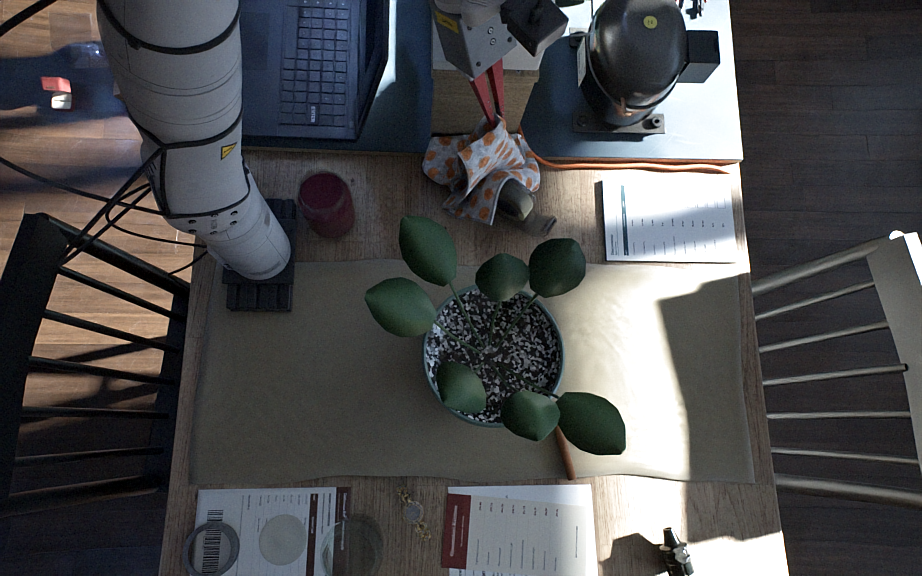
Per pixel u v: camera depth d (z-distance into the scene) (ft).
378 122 3.408
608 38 3.072
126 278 5.618
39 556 5.089
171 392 3.992
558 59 3.574
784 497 5.604
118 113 5.959
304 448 3.035
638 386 3.225
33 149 5.822
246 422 3.044
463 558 2.982
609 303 3.311
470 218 3.212
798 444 5.719
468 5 2.004
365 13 3.238
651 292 3.342
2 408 2.717
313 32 3.445
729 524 3.113
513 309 2.805
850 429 5.784
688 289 3.361
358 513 2.997
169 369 4.022
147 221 5.748
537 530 3.034
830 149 6.414
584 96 3.398
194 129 1.637
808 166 6.356
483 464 3.079
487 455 3.090
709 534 3.095
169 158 1.768
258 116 3.311
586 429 2.202
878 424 5.813
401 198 3.372
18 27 6.072
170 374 4.016
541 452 3.112
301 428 3.055
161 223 5.753
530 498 3.067
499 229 3.373
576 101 3.523
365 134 3.387
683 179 3.516
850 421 5.801
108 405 5.368
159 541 5.162
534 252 2.253
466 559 2.982
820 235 6.196
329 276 3.235
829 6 6.783
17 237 2.759
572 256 2.220
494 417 2.666
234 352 3.114
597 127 3.438
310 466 3.019
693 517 3.107
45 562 5.082
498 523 3.028
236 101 1.674
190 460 2.988
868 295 6.089
